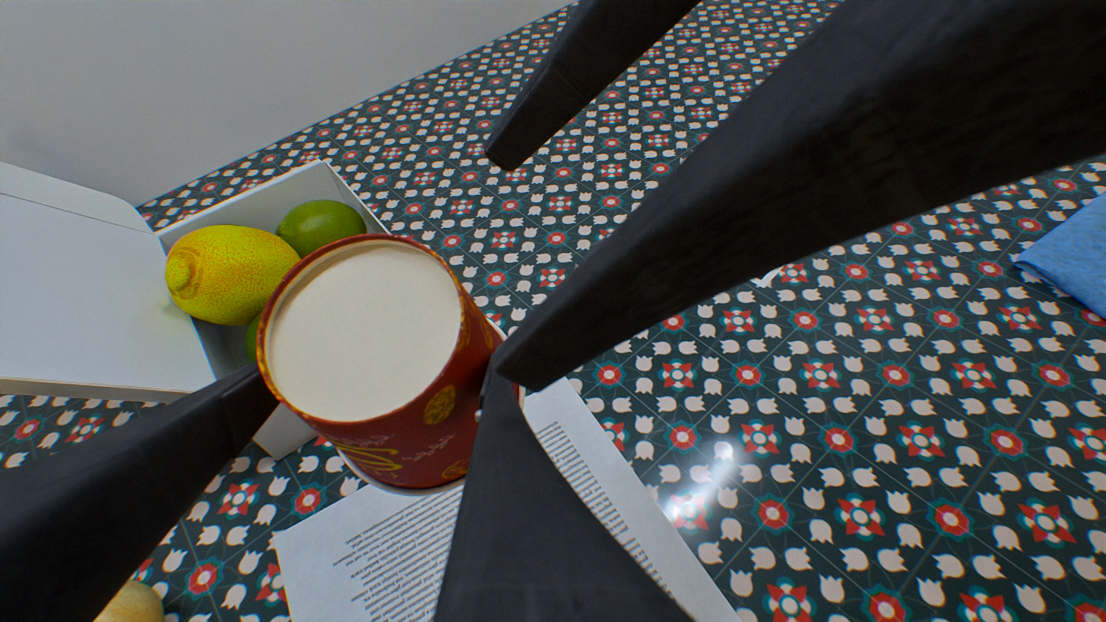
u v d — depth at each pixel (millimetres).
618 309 83
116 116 540
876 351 389
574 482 349
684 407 376
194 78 565
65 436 411
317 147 636
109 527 84
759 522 323
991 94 52
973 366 374
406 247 135
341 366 124
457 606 57
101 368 303
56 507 76
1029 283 414
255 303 387
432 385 116
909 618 285
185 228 463
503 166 155
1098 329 383
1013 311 399
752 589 301
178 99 565
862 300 419
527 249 491
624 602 57
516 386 172
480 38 754
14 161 509
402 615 309
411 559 328
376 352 125
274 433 361
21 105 492
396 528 341
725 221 69
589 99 146
